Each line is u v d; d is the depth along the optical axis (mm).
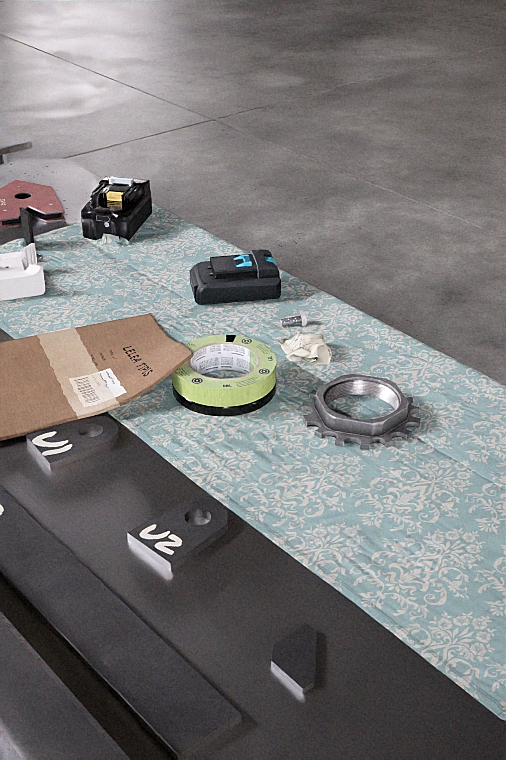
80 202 1678
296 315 1358
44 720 734
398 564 957
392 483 1059
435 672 850
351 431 1120
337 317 1352
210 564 959
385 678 845
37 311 1366
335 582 937
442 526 1003
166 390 1206
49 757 707
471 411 1169
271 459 1093
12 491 1049
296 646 866
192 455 1099
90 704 822
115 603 902
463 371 1237
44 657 863
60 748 714
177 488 1053
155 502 1034
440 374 1235
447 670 851
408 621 897
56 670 852
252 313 1362
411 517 1014
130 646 860
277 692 832
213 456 1098
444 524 1005
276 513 1019
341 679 844
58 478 1067
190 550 961
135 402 1184
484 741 793
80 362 1250
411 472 1075
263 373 1168
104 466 1084
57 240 1553
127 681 829
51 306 1378
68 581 925
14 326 1333
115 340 1295
